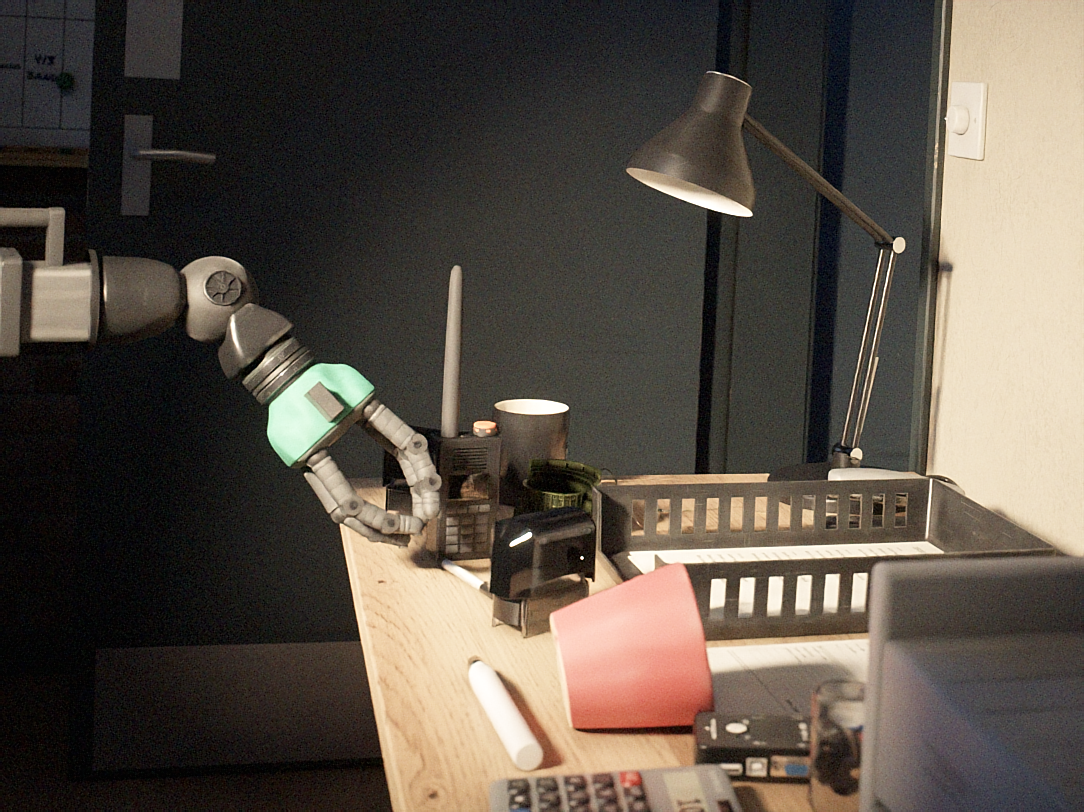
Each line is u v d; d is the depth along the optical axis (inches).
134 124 106.12
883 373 127.04
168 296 54.80
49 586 125.41
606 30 114.07
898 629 36.13
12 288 52.46
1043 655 35.46
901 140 126.73
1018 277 70.49
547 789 39.87
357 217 110.18
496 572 52.57
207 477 108.26
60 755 110.84
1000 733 30.98
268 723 109.78
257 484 109.11
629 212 114.95
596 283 114.53
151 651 107.67
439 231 111.62
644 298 115.45
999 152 72.82
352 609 111.00
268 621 109.60
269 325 56.06
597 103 114.09
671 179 69.99
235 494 108.76
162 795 105.78
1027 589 36.90
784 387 120.45
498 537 52.58
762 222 119.57
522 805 38.94
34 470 124.74
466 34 111.61
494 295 112.73
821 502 64.35
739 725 43.56
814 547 63.35
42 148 123.20
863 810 36.51
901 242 73.31
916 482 65.53
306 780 109.33
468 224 112.10
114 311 54.01
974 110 74.66
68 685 123.22
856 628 54.35
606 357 114.90
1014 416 70.25
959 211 76.63
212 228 107.79
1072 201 66.16
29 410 124.55
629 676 44.01
